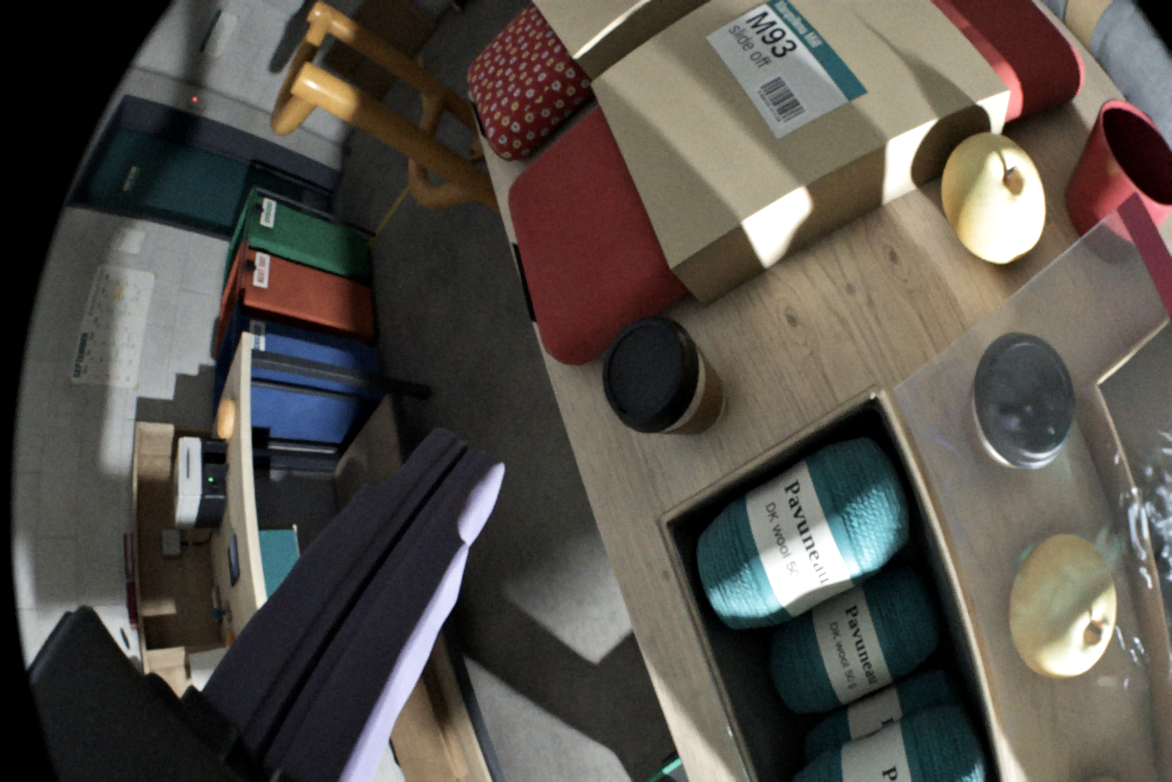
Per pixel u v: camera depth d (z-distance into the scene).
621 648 1.450
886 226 0.314
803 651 0.282
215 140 1.584
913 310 0.307
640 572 0.409
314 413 1.729
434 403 1.866
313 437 1.858
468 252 1.802
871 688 0.273
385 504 0.096
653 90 0.323
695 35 0.306
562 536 1.550
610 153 0.352
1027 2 0.175
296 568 0.073
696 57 0.306
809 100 0.267
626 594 0.415
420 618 0.083
